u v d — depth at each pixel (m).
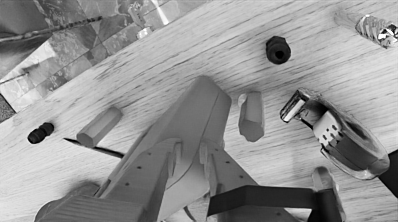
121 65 0.251
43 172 0.381
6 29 0.635
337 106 0.220
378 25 0.119
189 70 0.237
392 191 0.245
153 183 0.074
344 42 0.193
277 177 0.274
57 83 1.245
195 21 0.214
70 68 1.179
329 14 0.187
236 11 0.202
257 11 0.198
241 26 0.207
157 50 0.234
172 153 0.095
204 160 0.108
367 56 0.194
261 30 0.205
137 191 0.069
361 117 0.219
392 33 0.113
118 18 1.002
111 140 0.305
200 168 0.134
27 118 0.327
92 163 0.336
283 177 0.272
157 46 0.233
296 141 0.247
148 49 0.236
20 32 0.651
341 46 0.195
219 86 0.238
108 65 0.254
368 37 0.129
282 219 0.061
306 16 0.191
